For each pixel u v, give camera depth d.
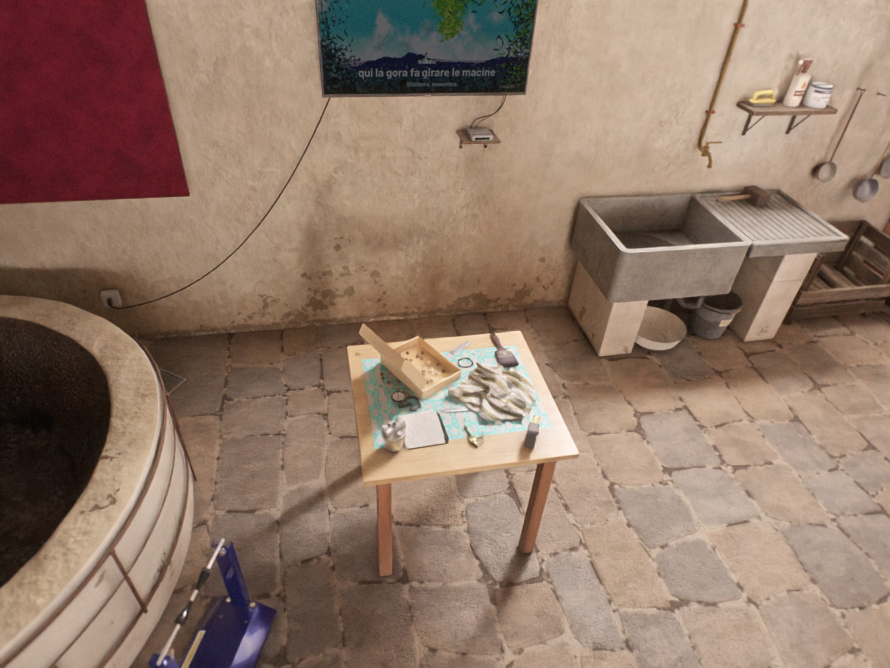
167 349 3.561
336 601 2.427
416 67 2.882
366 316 3.862
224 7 2.636
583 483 2.946
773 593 2.546
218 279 3.479
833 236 3.428
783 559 2.672
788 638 2.397
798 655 2.347
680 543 2.711
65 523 1.969
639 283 3.280
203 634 2.227
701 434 3.242
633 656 2.317
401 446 2.114
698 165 3.640
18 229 3.069
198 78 2.793
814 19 3.204
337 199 3.312
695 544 2.711
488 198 3.496
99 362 2.586
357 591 2.462
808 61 3.242
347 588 2.470
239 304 3.614
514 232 3.682
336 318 3.825
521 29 2.867
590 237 3.489
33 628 1.733
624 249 3.148
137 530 2.115
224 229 3.292
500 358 2.514
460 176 3.372
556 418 2.285
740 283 3.871
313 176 3.201
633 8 2.983
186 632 2.300
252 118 2.952
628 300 3.344
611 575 2.572
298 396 3.312
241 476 2.875
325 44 2.739
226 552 2.058
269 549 2.587
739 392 3.517
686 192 3.748
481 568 2.571
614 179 3.583
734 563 2.645
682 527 2.777
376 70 2.854
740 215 3.565
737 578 2.593
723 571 2.614
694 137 3.512
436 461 2.095
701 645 2.361
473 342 2.616
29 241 3.120
